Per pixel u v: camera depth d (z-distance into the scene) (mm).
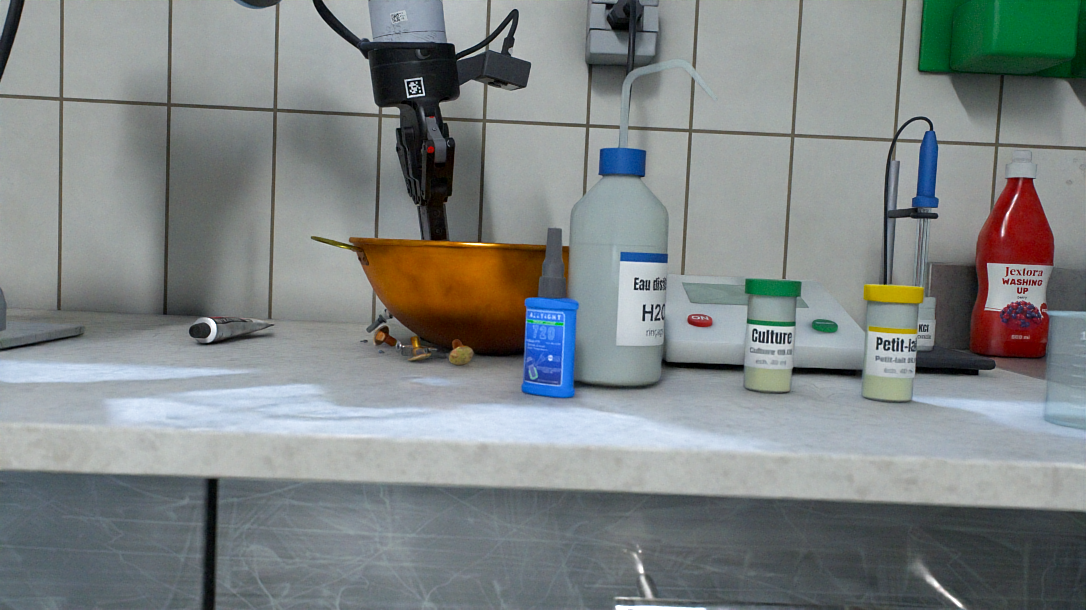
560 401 585
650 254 641
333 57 1058
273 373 649
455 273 731
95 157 1058
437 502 484
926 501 467
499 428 490
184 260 1068
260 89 1058
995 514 492
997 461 468
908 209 885
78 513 480
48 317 973
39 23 1048
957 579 494
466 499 484
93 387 561
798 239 1085
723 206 1080
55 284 1066
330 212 1069
